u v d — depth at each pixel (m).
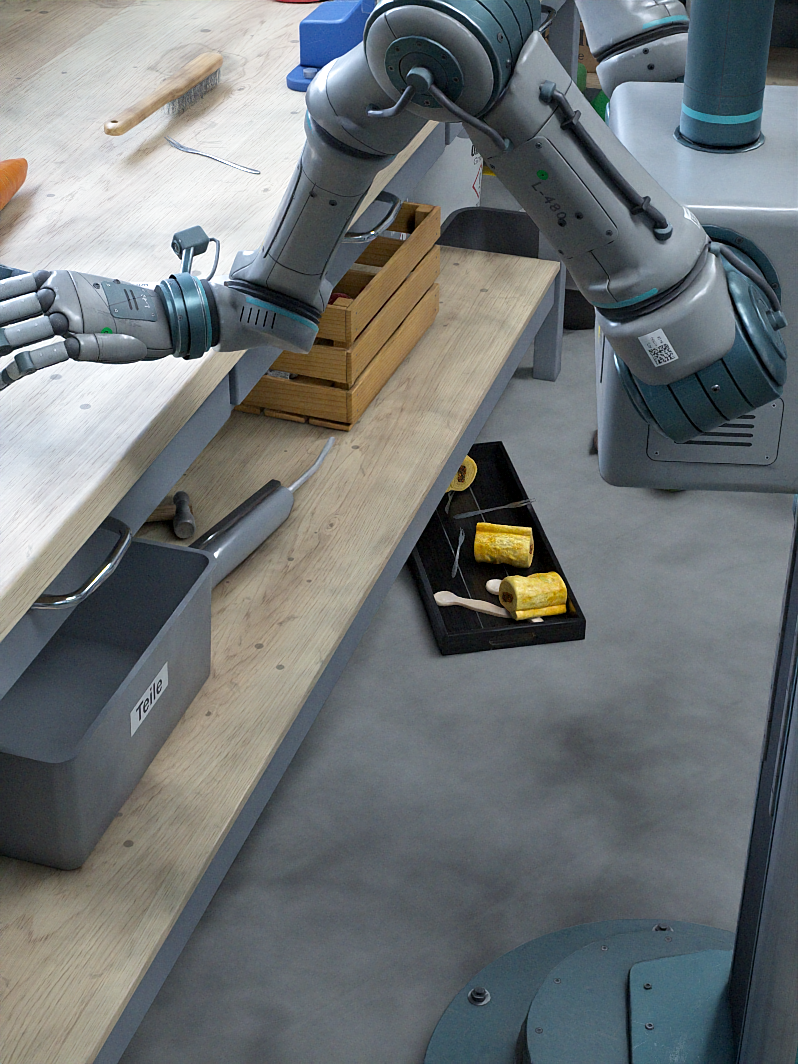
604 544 2.999
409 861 2.386
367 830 2.435
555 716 2.633
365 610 2.511
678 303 1.205
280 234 1.328
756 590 2.892
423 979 2.218
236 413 2.859
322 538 2.569
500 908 2.316
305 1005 2.184
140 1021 1.950
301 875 2.365
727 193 1.322
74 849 2.001
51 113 2.121
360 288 3.129
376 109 1.195
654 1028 1.950
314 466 2.668
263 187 1.943
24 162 1.917
